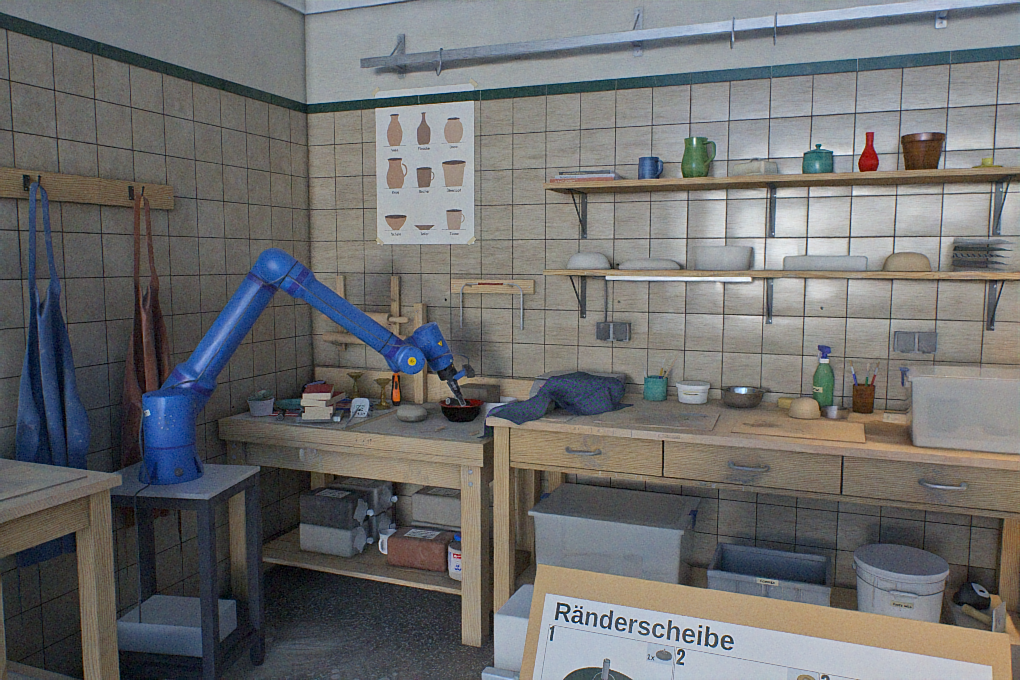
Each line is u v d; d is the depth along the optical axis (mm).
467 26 3465
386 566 3289
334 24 3706
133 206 2855
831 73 2958
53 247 2588
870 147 2800
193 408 2624
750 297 3136
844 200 2980
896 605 2514
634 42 3137
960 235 2851
